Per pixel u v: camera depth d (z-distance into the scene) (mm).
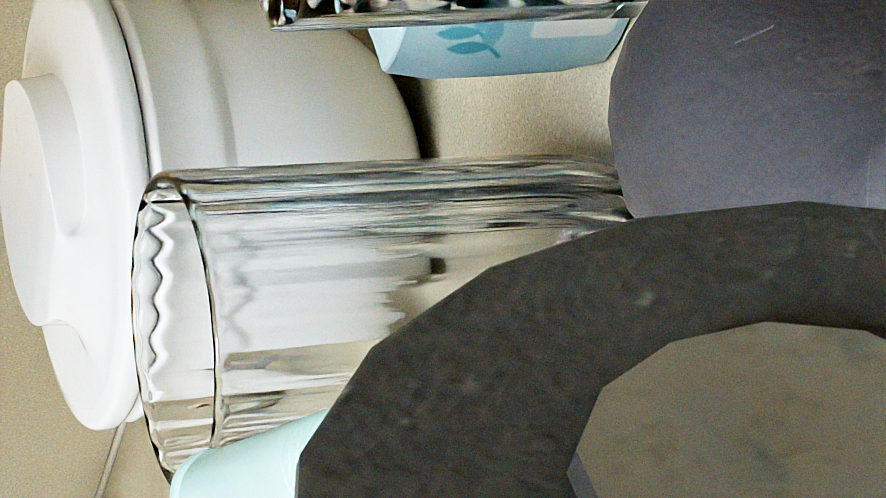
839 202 96
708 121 102
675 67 104
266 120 537
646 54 106
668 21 106
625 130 107
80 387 570
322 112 545
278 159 536
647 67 106
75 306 544
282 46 551
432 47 452
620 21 462
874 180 95
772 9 102
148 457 894
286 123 539
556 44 463
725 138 101
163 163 521
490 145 540
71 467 954
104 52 526
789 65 100
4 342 848
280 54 549
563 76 498
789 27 101
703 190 103
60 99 550
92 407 561
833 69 98
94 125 532
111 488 962
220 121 531
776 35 101
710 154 102
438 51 453
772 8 102
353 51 566
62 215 538
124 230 518
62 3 554
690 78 103
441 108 568
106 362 542
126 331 527
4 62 699
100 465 960
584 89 488
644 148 106
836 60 98
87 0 537
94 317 540
